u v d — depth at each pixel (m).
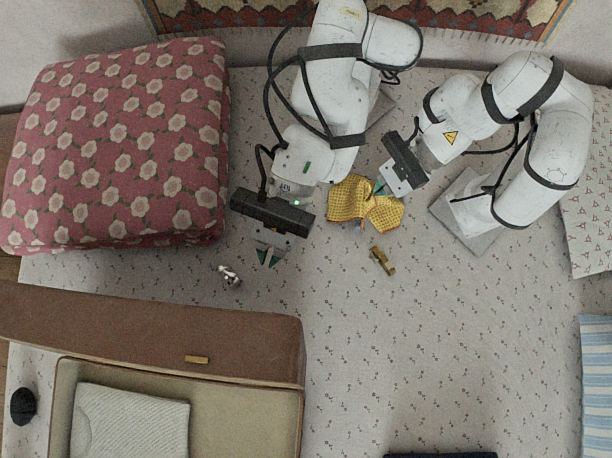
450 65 1.098
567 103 0.427
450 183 0.917
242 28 0.969
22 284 0.370
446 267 0.856
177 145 0.739
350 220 0.819
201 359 0.329
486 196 0.745
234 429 0.749
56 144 0.750
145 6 0.858
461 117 0.572
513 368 0.777
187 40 0.846
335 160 0.535
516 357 0.784
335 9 0.460
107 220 0.714
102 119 0.768
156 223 0.716
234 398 0.769
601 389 0.668
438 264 0.858
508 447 0.726
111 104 0.782
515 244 0.863
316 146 0.518
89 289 0.862
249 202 0.497
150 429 0.719
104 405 0.734
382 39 0.536
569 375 0.763
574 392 0.751
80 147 0.750
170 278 0.863
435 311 0.825
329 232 0.887
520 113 0.485
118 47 1.008
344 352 0.806
